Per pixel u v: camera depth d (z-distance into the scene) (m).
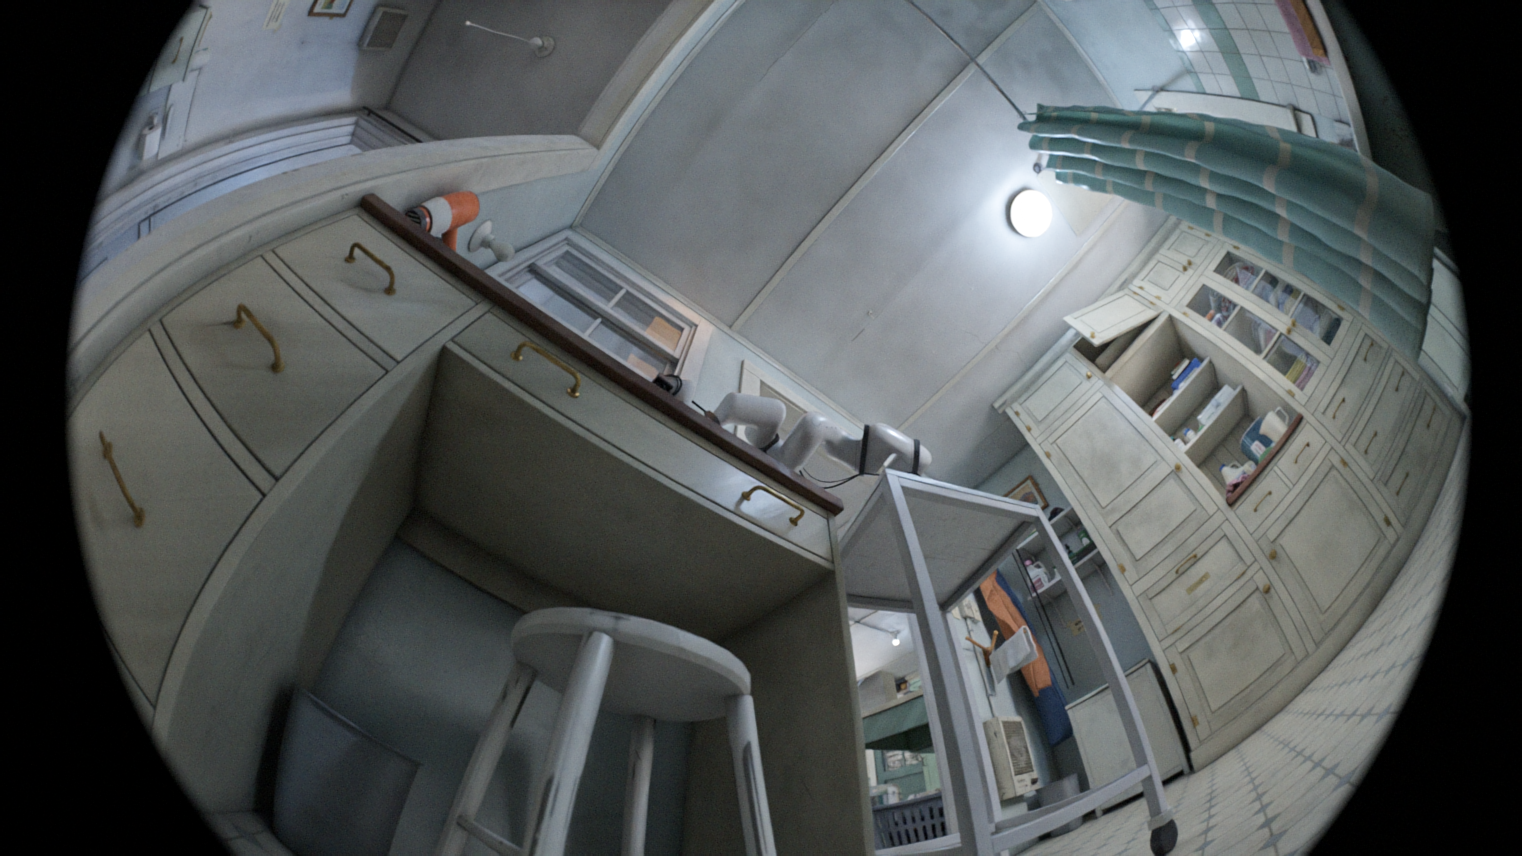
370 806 0.172
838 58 1.530
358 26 0.768
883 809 1.343
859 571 0.975
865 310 2.223
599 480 0.582
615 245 2.019
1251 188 0.442
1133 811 0.581
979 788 0.323
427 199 0.666
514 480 0.587
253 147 0.602
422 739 0.382
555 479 0.583
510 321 0.583
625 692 0.441
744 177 1.854
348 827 0.126
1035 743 1.362
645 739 0.467
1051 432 2.084
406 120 1.491
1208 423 1.387
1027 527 0.881
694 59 1.531
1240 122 0.369
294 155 0.984
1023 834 0.265
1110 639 1.527
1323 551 0.521
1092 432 1.846
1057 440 2.029
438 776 0.353
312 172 0.356
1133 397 1.979
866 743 1.648
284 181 0.300
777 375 2.326
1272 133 0.294
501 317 0.574
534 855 0.148
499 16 1.270
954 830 0.915
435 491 0.611
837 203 1.914
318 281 0.341
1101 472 1.693
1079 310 2.174
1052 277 2.075
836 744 0.463
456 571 0.625
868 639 4.193
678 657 0.369
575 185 1.579
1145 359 1.840
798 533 0.705
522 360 0.550
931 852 0.301
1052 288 2.111
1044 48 1.374
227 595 0.116
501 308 0.586
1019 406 2.385
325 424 0.278
